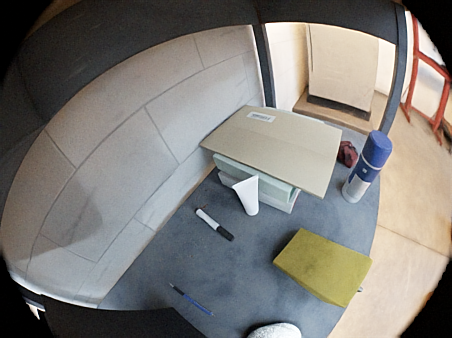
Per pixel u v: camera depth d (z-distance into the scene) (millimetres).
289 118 424
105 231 288
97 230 267
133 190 337
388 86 1018
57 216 171
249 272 288
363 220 273
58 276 144
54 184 162
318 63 739
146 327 125
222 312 232
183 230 394
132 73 235
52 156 150
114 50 145
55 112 108
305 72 1172
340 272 167
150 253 361
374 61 437
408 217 368
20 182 82
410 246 271
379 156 188
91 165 232
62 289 141
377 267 332
